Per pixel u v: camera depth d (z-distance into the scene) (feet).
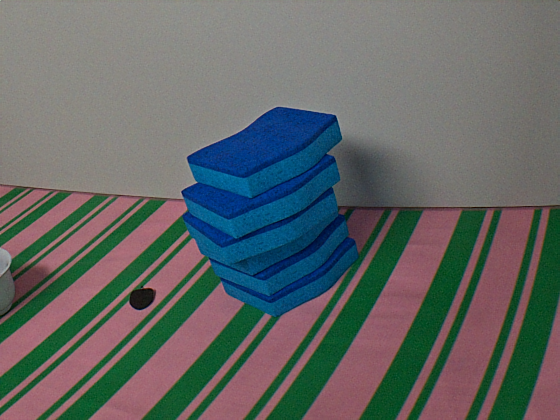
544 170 1.592
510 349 1.167
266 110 2.050
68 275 2.124
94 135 2.548
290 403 1.266
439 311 1.399
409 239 1.745
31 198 2.839
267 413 1.256
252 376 1.401
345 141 1.936
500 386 1.070
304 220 1.546
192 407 1.347
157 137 2.366
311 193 1.536
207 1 1.989
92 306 1.903
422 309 1.432
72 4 2.298
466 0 1.541
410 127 1.790
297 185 1.506
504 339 1.207
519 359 1.123
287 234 1.527
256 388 1.353
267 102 2.034
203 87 2.148
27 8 2.430
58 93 2.550
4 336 1.846
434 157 1.784
